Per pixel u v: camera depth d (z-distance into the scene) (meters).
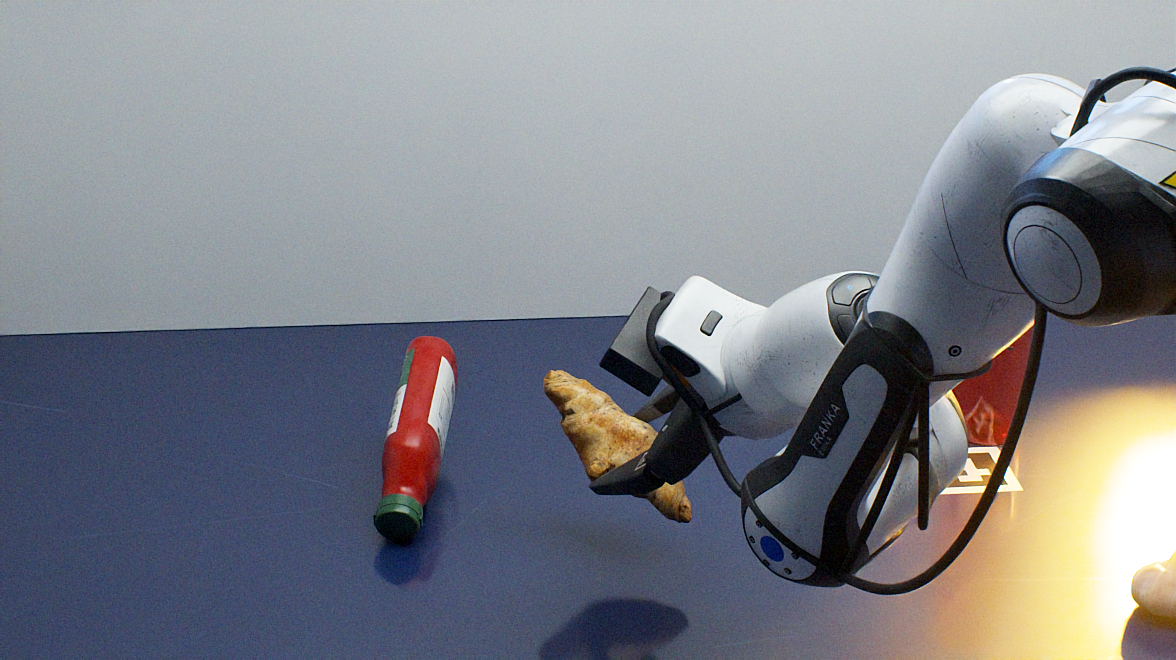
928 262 1.525
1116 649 1.921
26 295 2.367
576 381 2.016
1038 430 2.255
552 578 1.997
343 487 2.126
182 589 1.968
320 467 2.157
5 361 2.331
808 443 1.625
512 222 2.398
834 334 1.666
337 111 2.327
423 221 2.386
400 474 2.044
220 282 2.387
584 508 2.103
